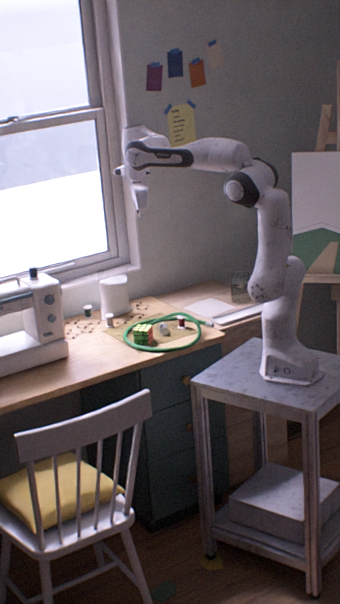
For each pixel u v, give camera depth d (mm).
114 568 3453
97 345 3481
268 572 3369
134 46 3616
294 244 3862
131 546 3014
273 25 3935
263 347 3190
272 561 3426
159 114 3755
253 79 3953
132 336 3535
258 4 3868
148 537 3617
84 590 3348
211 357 3505
